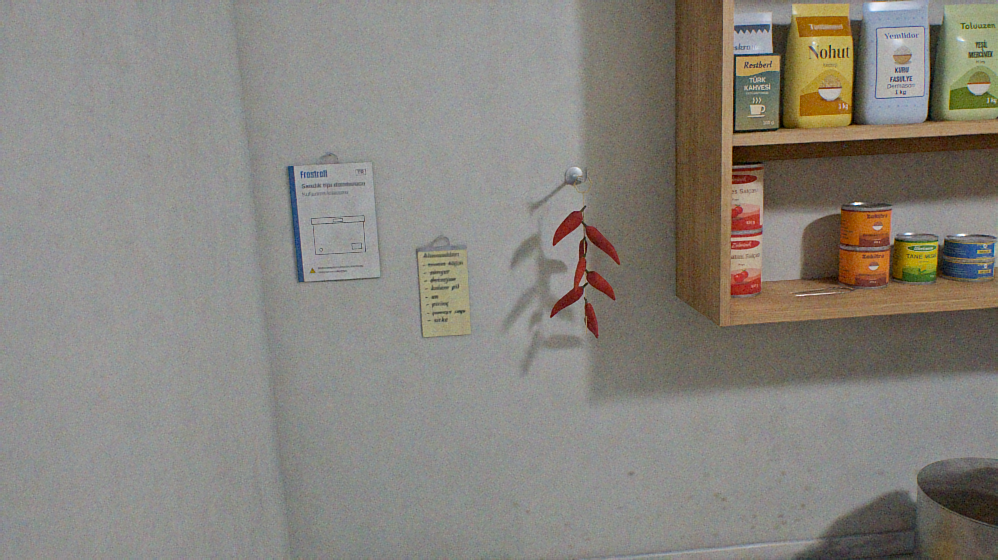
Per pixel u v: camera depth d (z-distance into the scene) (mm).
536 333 1558
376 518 1602
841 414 1649
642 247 1544
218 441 1132
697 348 1593
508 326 1550
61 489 659
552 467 1615
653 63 1478
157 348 907
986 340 1646
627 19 1459
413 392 1559
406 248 1504
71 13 735
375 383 1549
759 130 1340
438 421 1575
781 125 1522
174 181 1006
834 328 1611
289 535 1593
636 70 1478
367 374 1544
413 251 1506
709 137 1326
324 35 1418
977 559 1314
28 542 602
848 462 1671
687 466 1641
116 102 830
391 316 1526
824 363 1624
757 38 1407
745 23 1417
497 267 1526
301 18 1409
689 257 1467
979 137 1548
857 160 1548
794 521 1687
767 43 1410
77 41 744
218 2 1289
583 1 1446
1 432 575
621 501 1643
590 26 1456
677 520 1662
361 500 1592
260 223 1471
